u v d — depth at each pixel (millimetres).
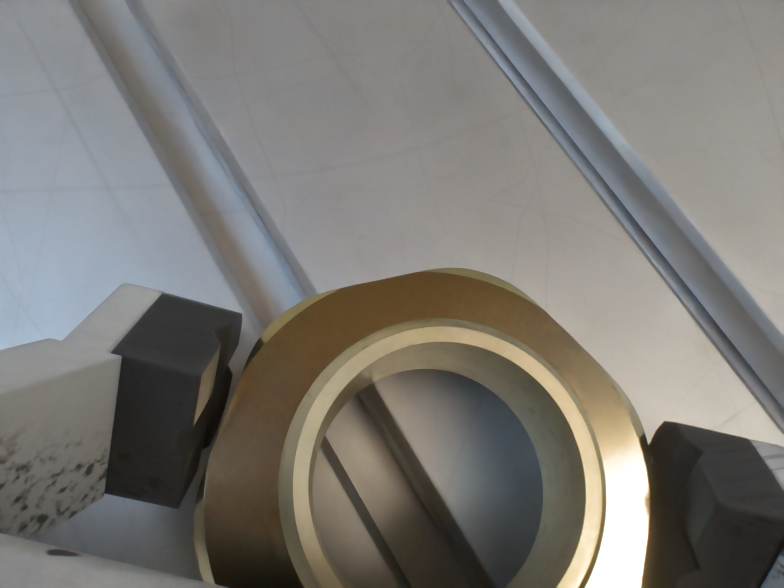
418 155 117
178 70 120
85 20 122
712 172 120
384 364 78
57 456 68
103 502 93
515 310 88
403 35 126
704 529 73
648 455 83
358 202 113
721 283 115
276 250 114
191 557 91
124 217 108
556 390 73
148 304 80
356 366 72
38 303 102
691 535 75
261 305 117
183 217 109
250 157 114
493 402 102
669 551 79
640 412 104
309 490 70
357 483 108
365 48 124
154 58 133
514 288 90
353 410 112
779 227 117
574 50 128
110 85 117
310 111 118
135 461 75
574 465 72
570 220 115
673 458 83
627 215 129
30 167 110
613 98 124
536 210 115
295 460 68
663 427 88
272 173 113
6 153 111
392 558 94
